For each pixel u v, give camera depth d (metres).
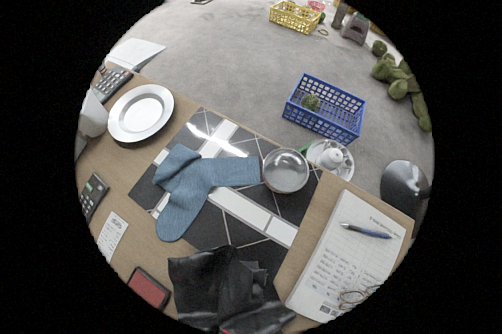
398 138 1.362
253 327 0.211
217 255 0.267
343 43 1.910
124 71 0.466
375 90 1.589
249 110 1.368
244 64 1.594
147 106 0.428
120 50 1.605
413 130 1.421
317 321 0.260
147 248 0.300
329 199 0.362
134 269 0.268
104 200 0.328
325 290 0.275
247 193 0.355
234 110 1.360
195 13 2.031
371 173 1.206
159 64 1.553
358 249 0.307
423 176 1.196
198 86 1.446
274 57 1.668
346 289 0.275
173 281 0.261
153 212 0.326
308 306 0.262
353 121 1.350
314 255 0.302
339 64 1.708
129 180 0.351
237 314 0.230
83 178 0.341
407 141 1.358
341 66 1.696
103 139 0.387
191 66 1.551
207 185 0.342
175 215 0.325
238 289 0.218
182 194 0.332
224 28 1.863
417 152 1.320
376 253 0.303
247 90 1.455
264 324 0.216
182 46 1.684
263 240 0.320
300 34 1.902
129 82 0.470
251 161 0.382
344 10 1.769
